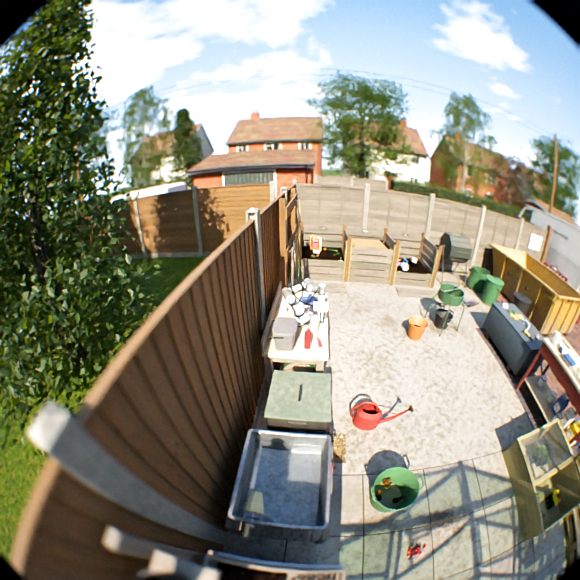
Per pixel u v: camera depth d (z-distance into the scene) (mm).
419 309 4063
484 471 1498
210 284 1163
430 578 747
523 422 1815
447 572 738
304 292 2931
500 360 2793
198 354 1036
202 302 1079
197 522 785
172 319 816
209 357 1156
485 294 4120
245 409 1853
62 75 936
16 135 758
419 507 1392
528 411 1917
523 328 2505
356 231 5335
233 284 1506
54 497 211
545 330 3021
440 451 1840
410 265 5047
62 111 1385
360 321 3791
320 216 5446
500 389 2343
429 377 2718
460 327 3563
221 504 1181
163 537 538
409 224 5257
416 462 1794
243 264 1677
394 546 1122
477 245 5154
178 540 626
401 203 5035
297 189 5161
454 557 847
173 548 457
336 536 1289
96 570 178
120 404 523
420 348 3195
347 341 3390
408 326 3397
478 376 2610
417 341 3328
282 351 2069
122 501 395
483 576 521
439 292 3373
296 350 2079
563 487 739
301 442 1421
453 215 4941
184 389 902
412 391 2561
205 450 1071
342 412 2397
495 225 4800
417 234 5348
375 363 3001
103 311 2427
